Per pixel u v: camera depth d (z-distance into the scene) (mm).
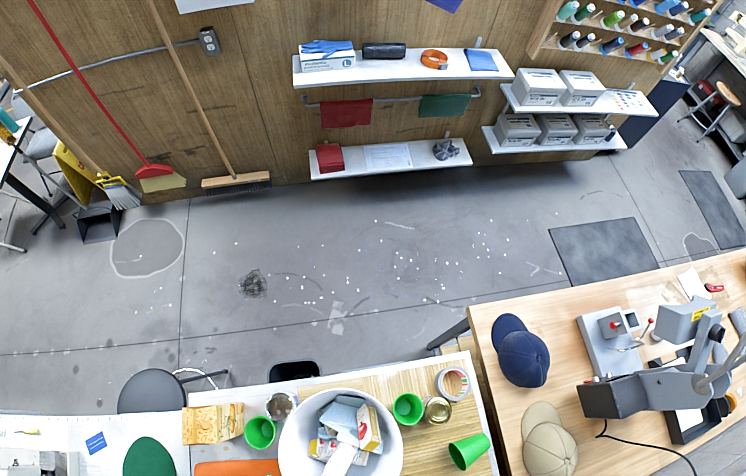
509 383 1021
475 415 902
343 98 1669
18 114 1715
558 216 2312
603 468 909
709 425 931
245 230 2114
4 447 821
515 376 976
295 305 1922
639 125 2240
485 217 2265
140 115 1478
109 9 966
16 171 2250
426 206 2273
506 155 2371
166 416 972
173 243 2044
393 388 924
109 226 2066
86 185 2049
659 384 802
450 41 1440
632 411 770
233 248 2055
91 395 1602
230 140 1787
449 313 1954
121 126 1503
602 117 2083
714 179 2670
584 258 2163
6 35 862
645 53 1508
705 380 639
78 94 1251
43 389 1572
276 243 2087
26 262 1906
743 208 2563
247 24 1203
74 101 1276
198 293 1914
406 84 1648
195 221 2123
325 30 1301
